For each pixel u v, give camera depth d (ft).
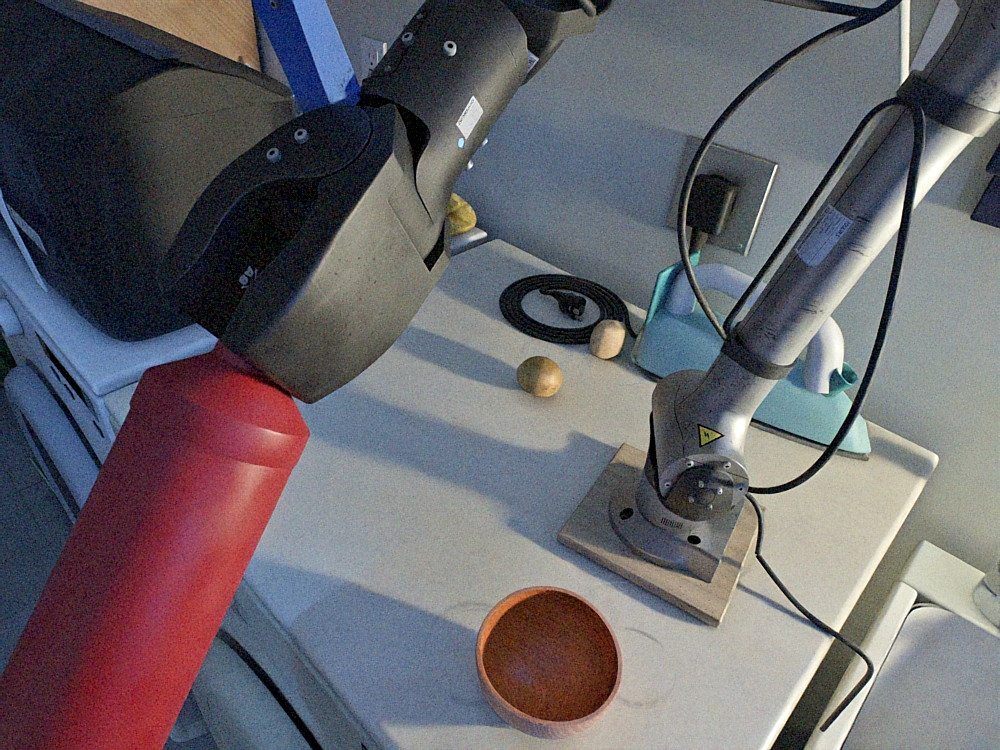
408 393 2.392
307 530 1.872
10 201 2.468
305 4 0.860
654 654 1.640
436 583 1.761
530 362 2.374
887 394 2.502
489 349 2.649
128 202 2.202
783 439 2.328
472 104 1.027
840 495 2.126
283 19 0.879
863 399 1.164
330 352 0.955
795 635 1.710
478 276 3.126
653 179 2.839
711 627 1.711
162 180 2.252
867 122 1.157
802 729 3.558
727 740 1.486
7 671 0.908
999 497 2.370
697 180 2.582
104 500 0.893
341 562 1.794
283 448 0.951
